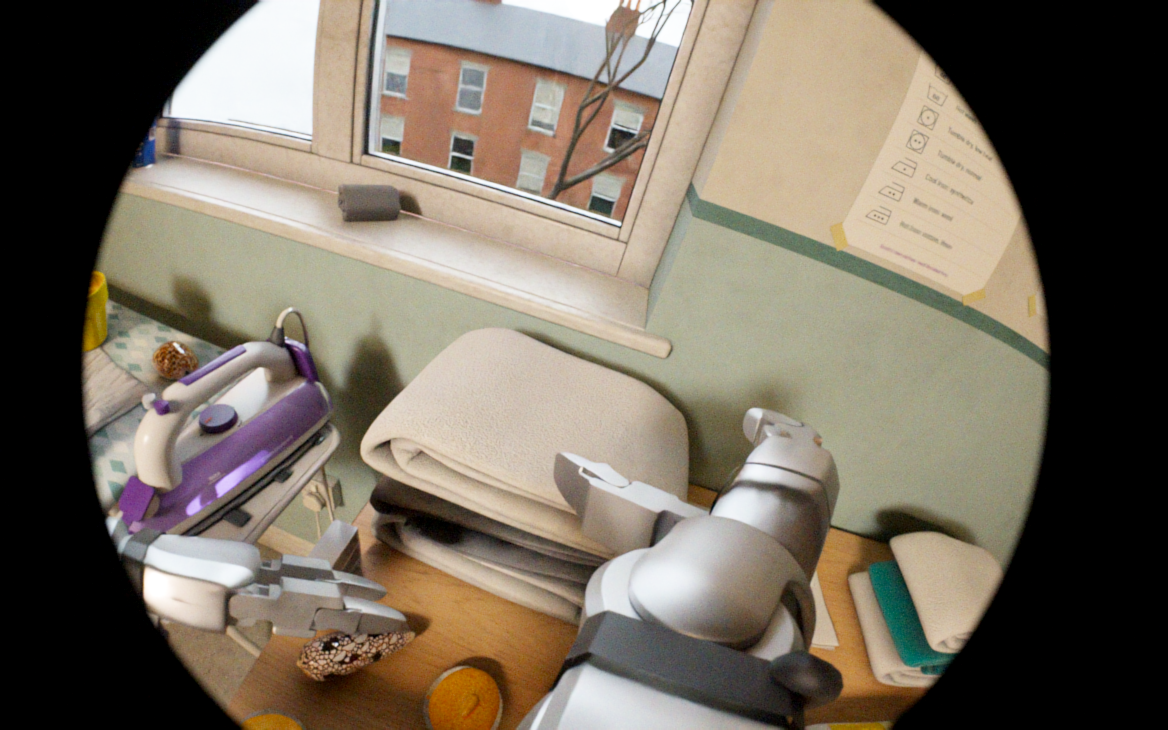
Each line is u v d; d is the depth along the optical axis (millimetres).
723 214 477
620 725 60
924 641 422
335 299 655
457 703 349
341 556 376
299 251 620
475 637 417
